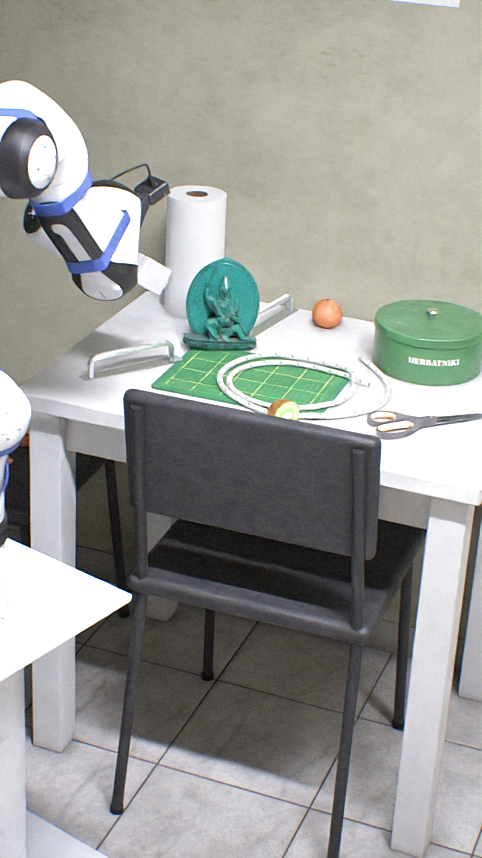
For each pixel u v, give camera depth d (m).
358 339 2.825
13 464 2.916
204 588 2.536
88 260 2.248
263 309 2.840
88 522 3.375
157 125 2.941
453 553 2.376
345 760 2.522
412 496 2.387
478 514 3.008
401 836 2.629
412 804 2.594
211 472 2.391
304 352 2.756
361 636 2.446
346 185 2.845
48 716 2.827
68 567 2.312
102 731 2.918
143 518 2.487
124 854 2.609
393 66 2.725
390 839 2.674
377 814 2.733
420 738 2.535
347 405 2.553
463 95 2.699
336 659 3.176
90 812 2.704
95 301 3.147
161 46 2.875
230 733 2.930
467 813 2.746
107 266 2.266
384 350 2.665
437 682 2.480
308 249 2.924
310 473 2.321
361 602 2.416
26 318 3.227
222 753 2.873
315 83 2.791
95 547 3.394
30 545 2.804
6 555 2.169
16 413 1.987
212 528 2.722
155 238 3.038
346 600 2.521
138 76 2.917
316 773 2.831
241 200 2.937
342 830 2.690
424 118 2.741
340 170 2.838
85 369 2.642
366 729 2.961
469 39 2.657
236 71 2.839
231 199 2.944
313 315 2.863
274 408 2.417
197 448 2.375
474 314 2.723
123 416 2.482
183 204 2.792
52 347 3.230
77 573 2.297
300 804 2.750
